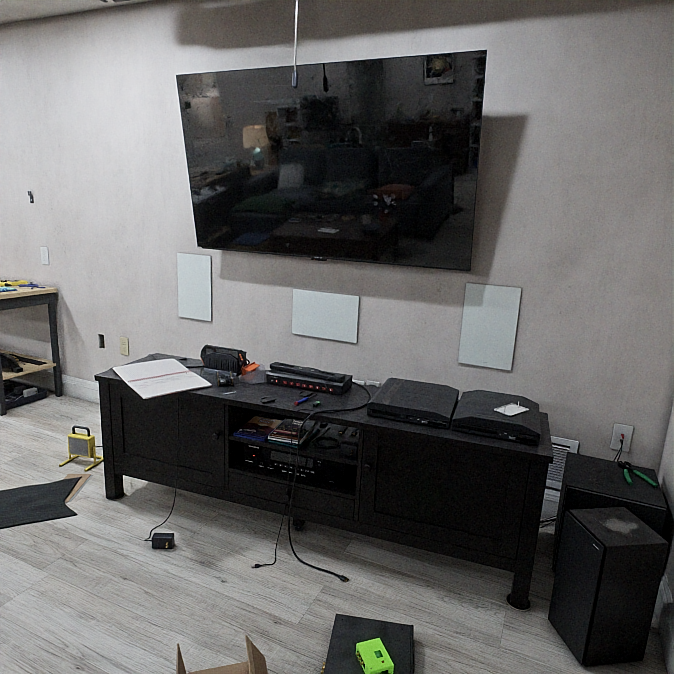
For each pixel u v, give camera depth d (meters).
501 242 2.196
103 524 2.136
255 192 2.482
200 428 2.091
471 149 2.012
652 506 1.754
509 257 2.194
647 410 2.088
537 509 1.689
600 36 1.914
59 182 3.204
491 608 1.774
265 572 1.898
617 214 2.000
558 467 2.278
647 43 1.860
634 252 2.001
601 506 1.819
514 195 2.140
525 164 2.100
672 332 2.000
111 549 1.984
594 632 1.524
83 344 3.396
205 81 2.384
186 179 2.805
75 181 3.147
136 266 3.074
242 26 2.498
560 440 2.246
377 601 1.781
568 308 2.137
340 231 2.368
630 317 2.049
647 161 1.927
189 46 2.640
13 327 3.663
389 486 1.862
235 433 2.055
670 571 1.731
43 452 2.722
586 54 1.942
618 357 2.095
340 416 1.872
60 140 3.133
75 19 2.909
